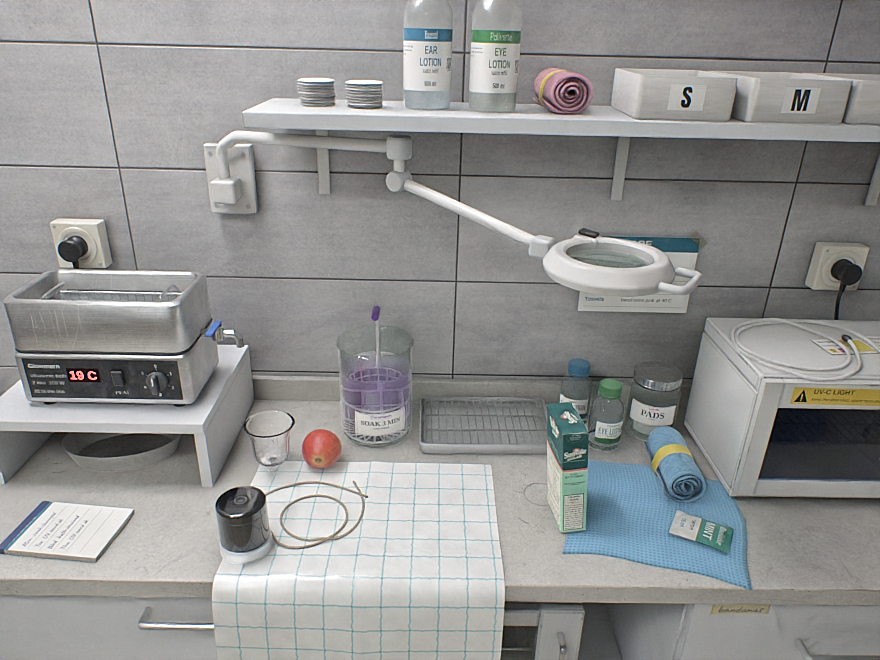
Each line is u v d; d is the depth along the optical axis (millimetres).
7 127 1132
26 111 1121
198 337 1074
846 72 1102
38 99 1113
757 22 1069
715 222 1208
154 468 1128
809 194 1187
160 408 1068
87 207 1191
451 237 1218
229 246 1223
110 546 959
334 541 976
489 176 1171
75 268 1174
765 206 1196
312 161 1159
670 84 927
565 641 1048
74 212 1194
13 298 993
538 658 1064
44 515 1002
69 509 1016
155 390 1024
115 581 903
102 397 1052
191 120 1129
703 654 1005
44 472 1111
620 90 1032
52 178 1169
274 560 937
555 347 1314
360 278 1250
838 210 1200
